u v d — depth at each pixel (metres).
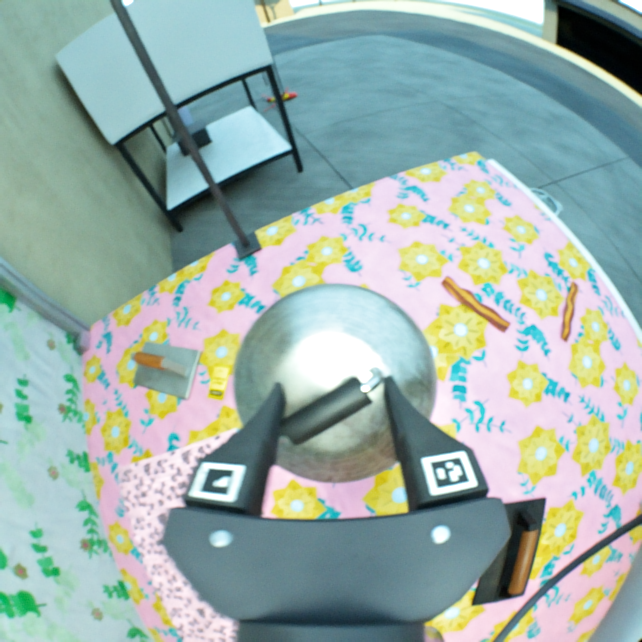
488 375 0.442
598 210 1.345
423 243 0.590
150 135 2.163
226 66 1.131
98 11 1.003
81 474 0.449
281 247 0.659
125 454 0.496
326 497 0.407
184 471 0.462
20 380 0.388
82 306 0.795
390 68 2.966
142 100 1.074
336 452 0.187
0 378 0.329
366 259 0.598
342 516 0.388
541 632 0.150
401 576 0.055
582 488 0.293
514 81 2.545
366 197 0.685
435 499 0.084
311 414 0.149
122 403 0.555
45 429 0.409
